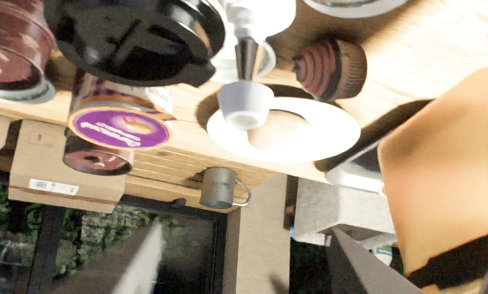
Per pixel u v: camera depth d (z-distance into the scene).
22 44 0.454
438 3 0.539
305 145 0.747
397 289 0.140
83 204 2.202
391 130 0.761
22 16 0.457
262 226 2.690
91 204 2.196
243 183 2.508
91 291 0.135
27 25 0.461
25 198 2.167
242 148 0.826
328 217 2.395
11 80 0.501
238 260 2.581
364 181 0.931
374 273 0.147
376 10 0.517
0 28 0.447
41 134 2.023
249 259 2.606
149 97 0.545
